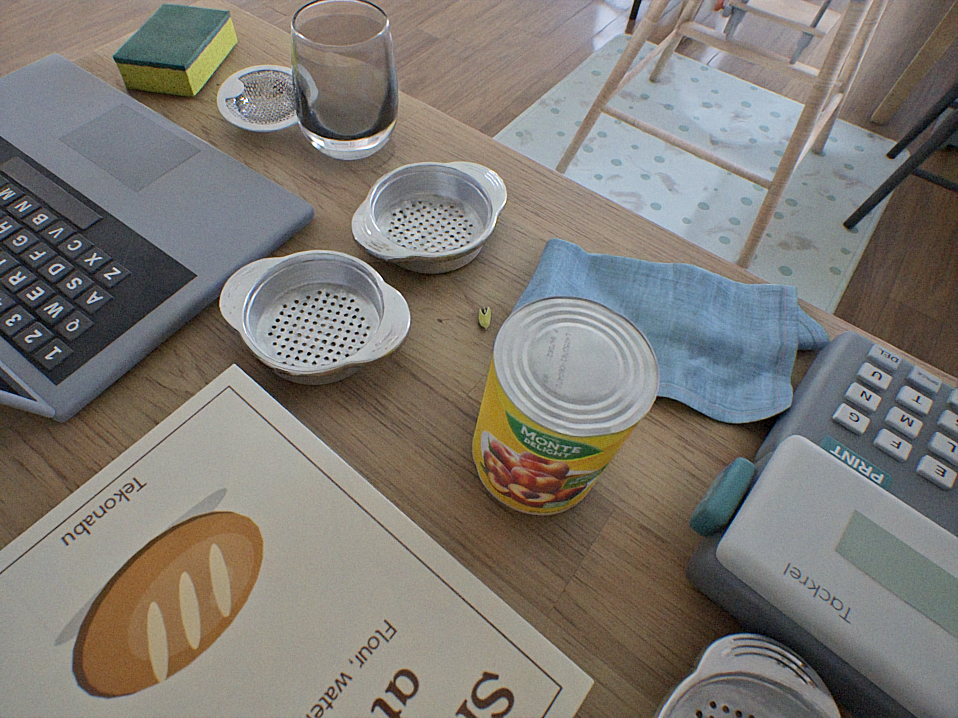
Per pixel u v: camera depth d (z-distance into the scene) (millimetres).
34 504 323
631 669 288
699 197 1603
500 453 295
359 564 283
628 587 310
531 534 324
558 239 425
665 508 335
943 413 332
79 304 379
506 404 262
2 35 1928
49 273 392
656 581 312
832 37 2111
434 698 253
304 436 320
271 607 271
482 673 259
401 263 422
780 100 1877
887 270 1476
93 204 432
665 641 296
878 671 243
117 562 280
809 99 1222
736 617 293
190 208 434
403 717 249
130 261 403
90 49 1902
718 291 414
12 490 327
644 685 284
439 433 356
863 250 1511
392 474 341
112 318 375
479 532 323
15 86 509
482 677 258
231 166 461
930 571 262
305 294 409
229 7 628
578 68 1938
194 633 264
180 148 471
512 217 463
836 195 1628
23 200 430
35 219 419
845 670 259
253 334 379
